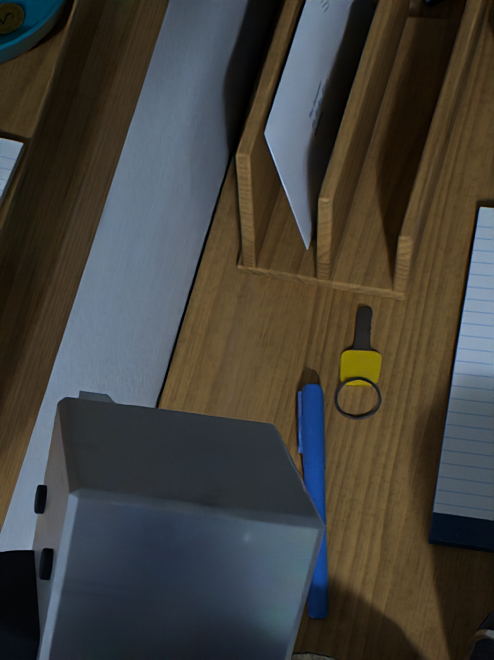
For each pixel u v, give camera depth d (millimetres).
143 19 563
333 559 810
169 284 835
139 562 259
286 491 267
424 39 915
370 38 819
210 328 877
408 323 855
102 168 552
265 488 267
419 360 845
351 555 809
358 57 902
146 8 564
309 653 734
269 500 262
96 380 715
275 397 853
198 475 267
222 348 871
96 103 537
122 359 760
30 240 520
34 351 516
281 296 876
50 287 518
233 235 898
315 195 870
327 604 792
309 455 822
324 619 798
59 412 290
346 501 821
